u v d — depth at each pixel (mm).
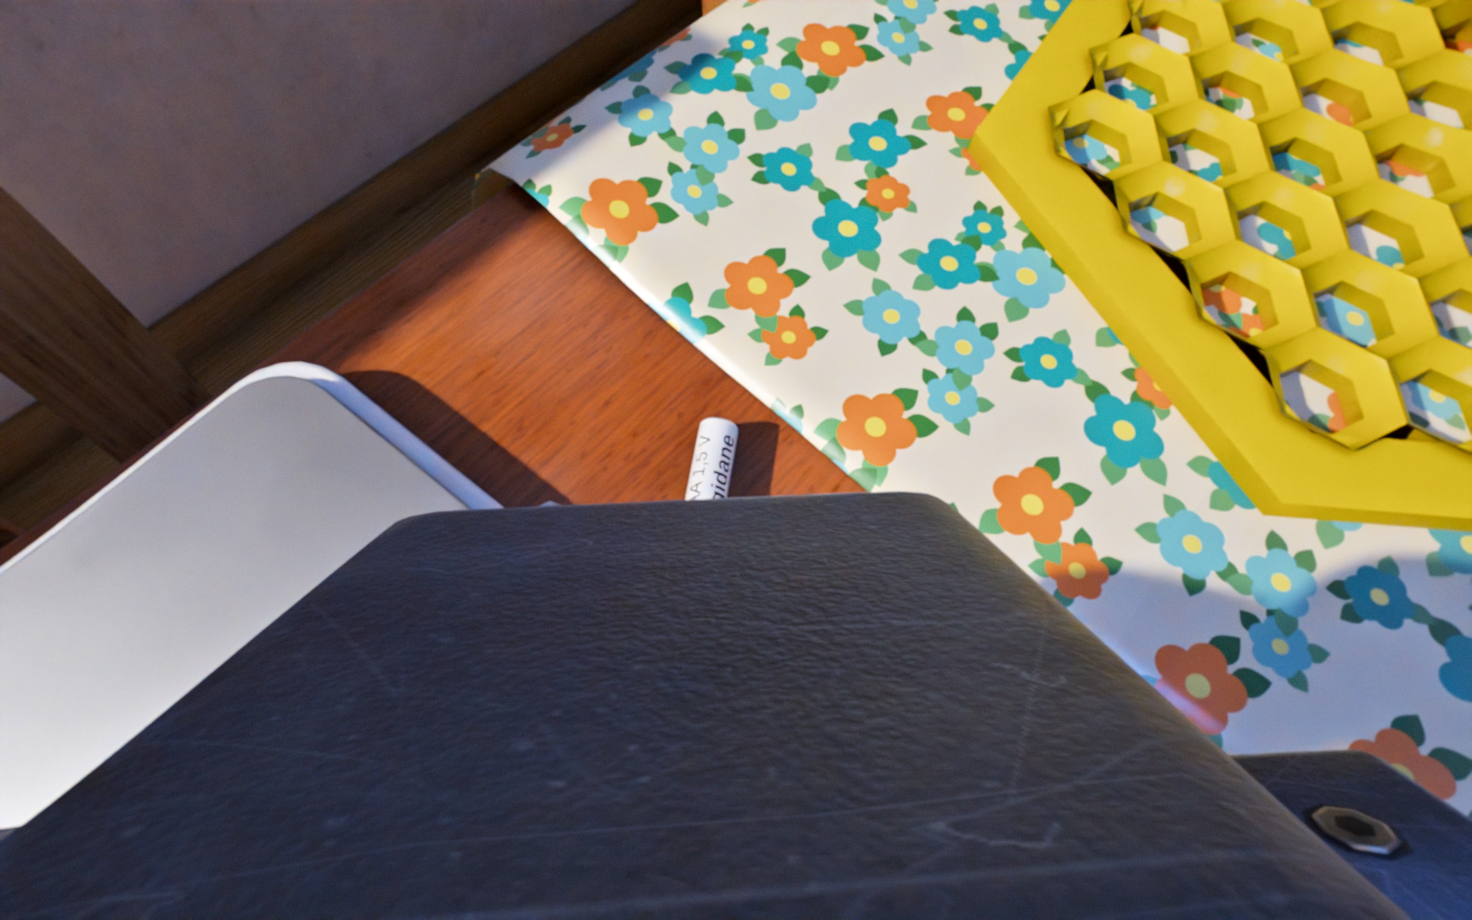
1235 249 258
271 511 199
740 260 259
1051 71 289
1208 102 300
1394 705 209
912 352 248
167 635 186
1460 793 201
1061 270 264
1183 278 264
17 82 778
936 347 249
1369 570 225
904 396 241
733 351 245
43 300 236
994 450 235
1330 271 257
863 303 255
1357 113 297
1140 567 222
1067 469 233
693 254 258
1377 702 209
